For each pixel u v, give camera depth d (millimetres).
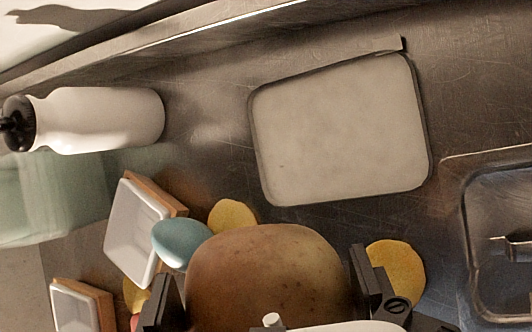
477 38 360
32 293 876
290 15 387
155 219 560
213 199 537
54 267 765
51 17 426
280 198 481
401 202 415
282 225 220
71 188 701
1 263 826
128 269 570
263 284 195
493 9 349
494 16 350
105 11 440
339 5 367
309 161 458
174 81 550
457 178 379
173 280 215
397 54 396
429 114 392
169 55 504
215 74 515
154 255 536
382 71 406
